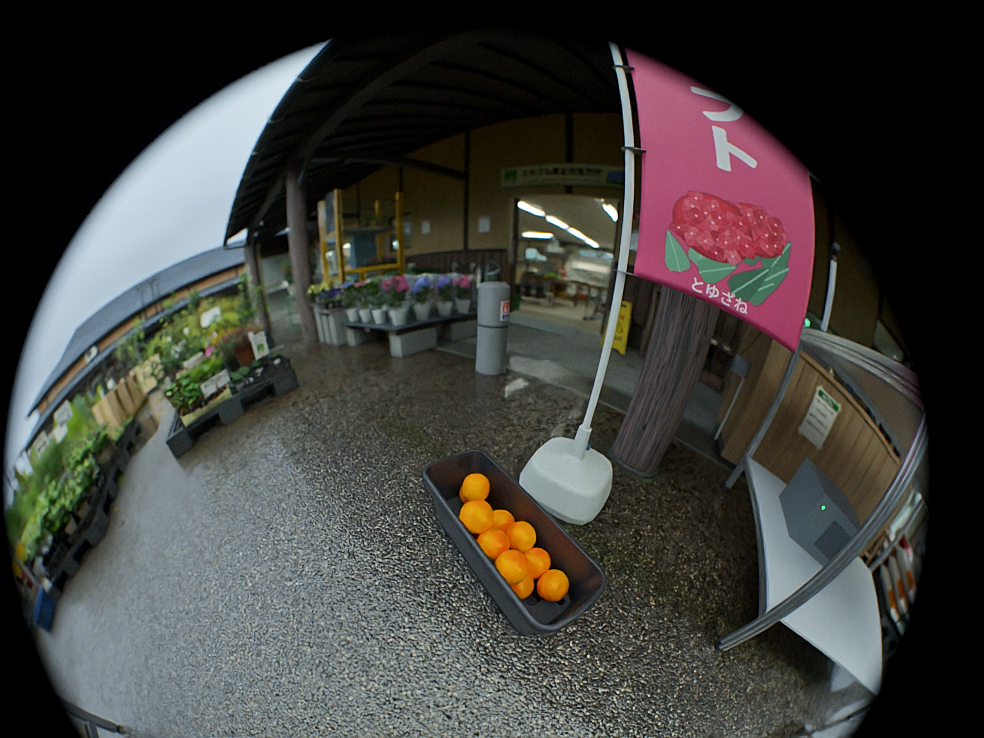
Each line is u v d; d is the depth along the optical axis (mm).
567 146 1376
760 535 510
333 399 1481
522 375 1736
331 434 1198
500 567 526
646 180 235
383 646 554
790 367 460
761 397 784
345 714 416
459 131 1765
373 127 1048
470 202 2812
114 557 501
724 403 1298
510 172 2097
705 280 317
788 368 471
